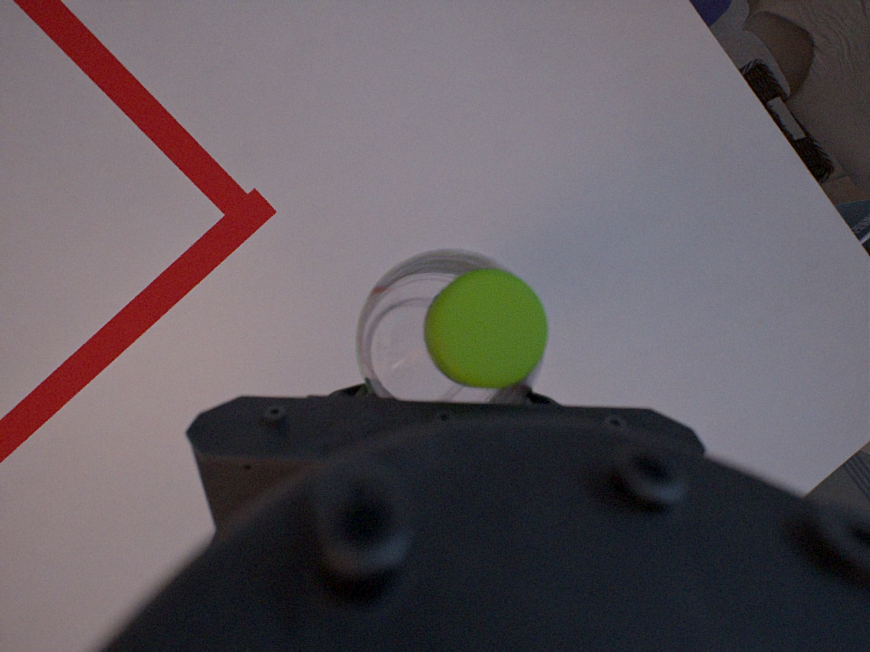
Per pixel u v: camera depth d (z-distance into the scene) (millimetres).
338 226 399
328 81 383
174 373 406
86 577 426
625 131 406
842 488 1406
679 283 429
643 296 429
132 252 390
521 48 390
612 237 419
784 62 630
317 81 382
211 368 408
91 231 385
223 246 394
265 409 109
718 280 432
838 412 460
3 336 391
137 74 371
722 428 453
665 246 423
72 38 364
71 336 395
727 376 446
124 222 386
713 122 411
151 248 390
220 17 370
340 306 409
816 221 431
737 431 455
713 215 423
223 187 388
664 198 417
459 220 406
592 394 438
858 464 1399
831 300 443
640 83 402
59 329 394
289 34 375
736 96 409
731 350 442
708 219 423
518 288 111
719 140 414
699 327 437
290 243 398
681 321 435
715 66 404
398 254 406
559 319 426
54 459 409
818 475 468
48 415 403
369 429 104
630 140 408
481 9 384
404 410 110
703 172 417
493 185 404
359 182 396
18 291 387
